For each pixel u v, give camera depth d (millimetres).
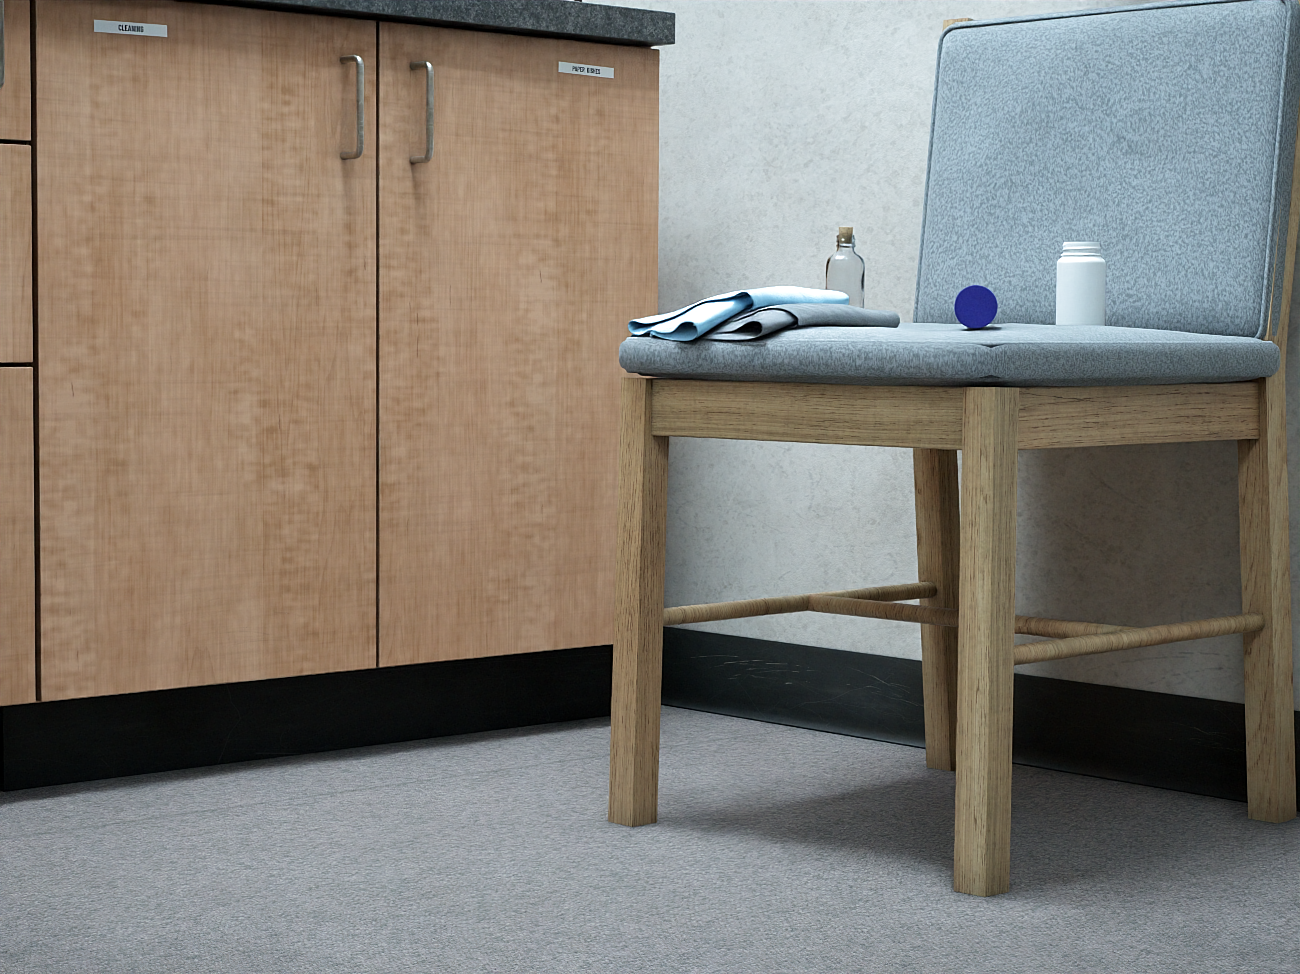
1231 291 2544
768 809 2636
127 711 2800
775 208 3186
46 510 2631
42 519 2628
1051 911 2183
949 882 2295
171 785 2752
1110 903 2215
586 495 3106
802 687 3176
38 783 2733
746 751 2994
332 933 2089
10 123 2583
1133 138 2638
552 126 3043
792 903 2208
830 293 2513
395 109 2893
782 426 2404
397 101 2894
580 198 3077
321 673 2865
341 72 2842
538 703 3181
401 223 2906
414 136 2912
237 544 2784
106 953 2018
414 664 3052
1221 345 2449
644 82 3135
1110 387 2359
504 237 3004
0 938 2065
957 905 2204
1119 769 2819
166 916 2145
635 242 3138
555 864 2361
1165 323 2596
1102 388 2350
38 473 2625
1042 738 2898
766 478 3215
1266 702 2571
